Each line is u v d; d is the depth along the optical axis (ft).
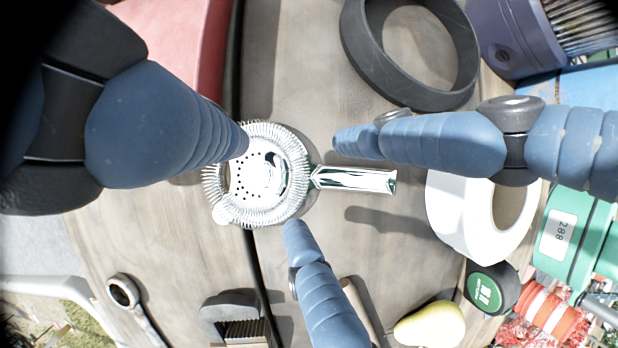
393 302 0.715
